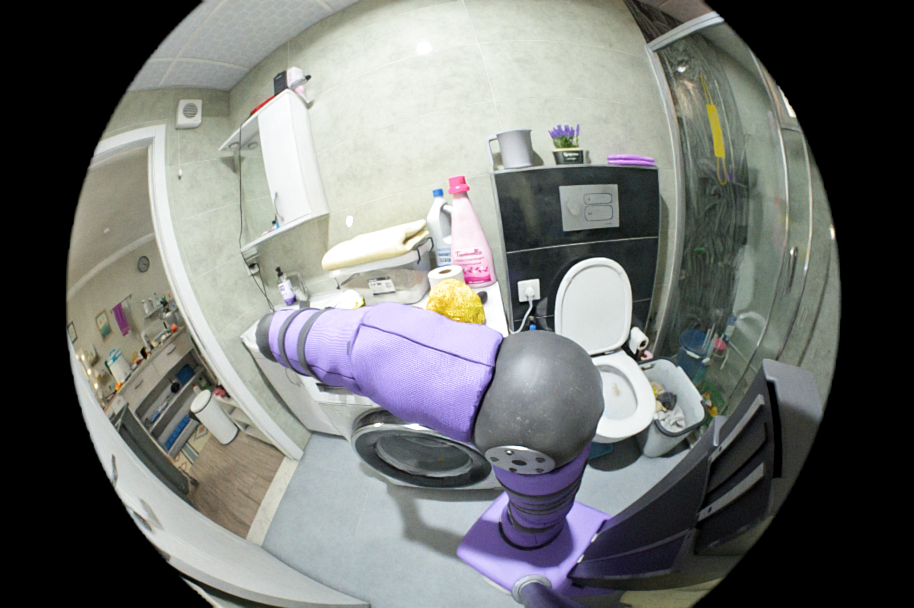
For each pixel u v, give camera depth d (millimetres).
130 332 1087
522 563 285
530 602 99
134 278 1231
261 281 1120
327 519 736
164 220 439
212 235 760
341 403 606
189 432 1083
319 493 879
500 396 115
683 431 532
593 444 916
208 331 711
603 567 135
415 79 677
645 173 652
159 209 396
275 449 1140
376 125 779
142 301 1374
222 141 695
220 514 521
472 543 361
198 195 630
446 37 567
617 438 588
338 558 539
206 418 987
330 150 830
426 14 498
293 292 1127
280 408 1091
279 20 301
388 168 864
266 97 666
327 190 916
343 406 615
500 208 803
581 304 879
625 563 97
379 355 137
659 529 95
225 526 458
